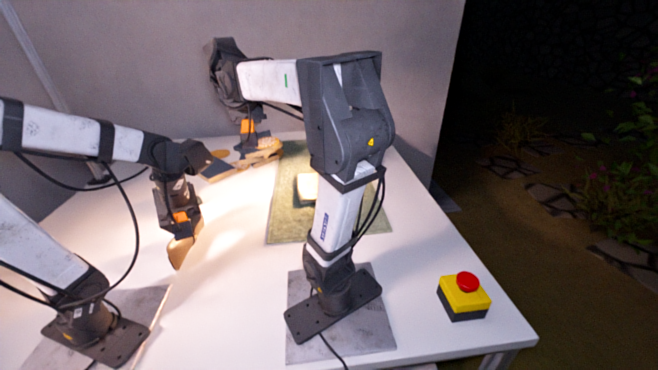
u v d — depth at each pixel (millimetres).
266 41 1240
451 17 1316
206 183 975
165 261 663
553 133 3197
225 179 996
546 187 2226
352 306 524
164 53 1199
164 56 1205
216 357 471
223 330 511
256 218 796
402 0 1245
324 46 1290
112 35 1136
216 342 492
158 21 1138
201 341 495
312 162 345
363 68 304
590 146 2868
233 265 646
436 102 1531
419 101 1511
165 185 504
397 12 1267
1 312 556
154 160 491
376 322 505
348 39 1291
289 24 1221
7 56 996
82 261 434
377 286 562
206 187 952
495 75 4846
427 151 1689
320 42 1278
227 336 501
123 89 1244
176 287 597
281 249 687
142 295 569
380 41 1319
